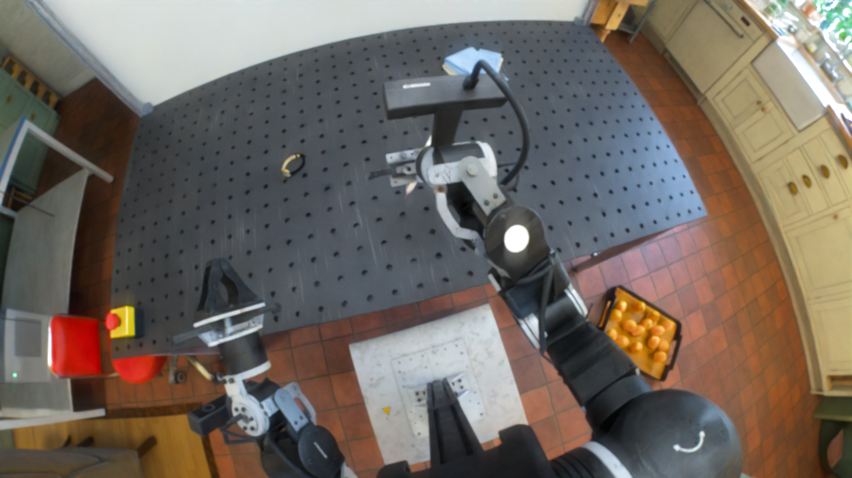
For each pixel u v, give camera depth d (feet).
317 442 1.004
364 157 2.182
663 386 4.039
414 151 1.263
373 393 2.642
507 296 1.018
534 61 2.580
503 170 2.174
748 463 3.430
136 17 1.511
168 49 1.942
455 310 4.421
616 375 0.721
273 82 2.443
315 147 2.208
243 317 1.077
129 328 1.581
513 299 1.020
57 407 2.793
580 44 2.730
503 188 0.888
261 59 2.510
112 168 5.141
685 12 5.181
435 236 2.007
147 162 2.181
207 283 1.013
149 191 2.085
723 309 4.439
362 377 2.685
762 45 3.668
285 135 2.245
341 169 2.149
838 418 2.839
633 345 4.058
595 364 0.791
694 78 5.809
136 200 2.082
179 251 1.930
